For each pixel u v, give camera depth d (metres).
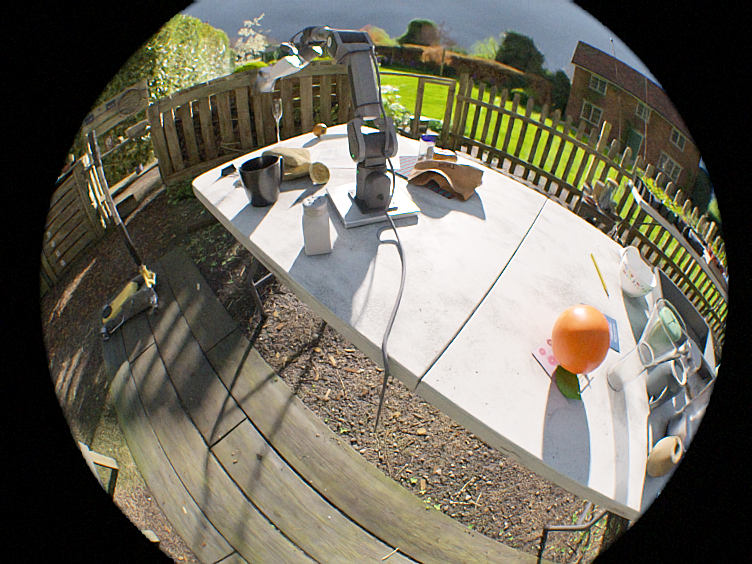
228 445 0.811
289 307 1.296
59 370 0.667
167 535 0.416
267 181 0.516
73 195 1.058
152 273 1.169
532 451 0.259
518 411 0.298
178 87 2.780
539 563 0.473
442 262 0.476
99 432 0.602
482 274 0.464
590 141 1.837
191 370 0.996
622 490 0.184
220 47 5.386
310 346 1.166
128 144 2.141
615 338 0.377
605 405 0.291
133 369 0.914
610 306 0.436
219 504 0.627
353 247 0.486
